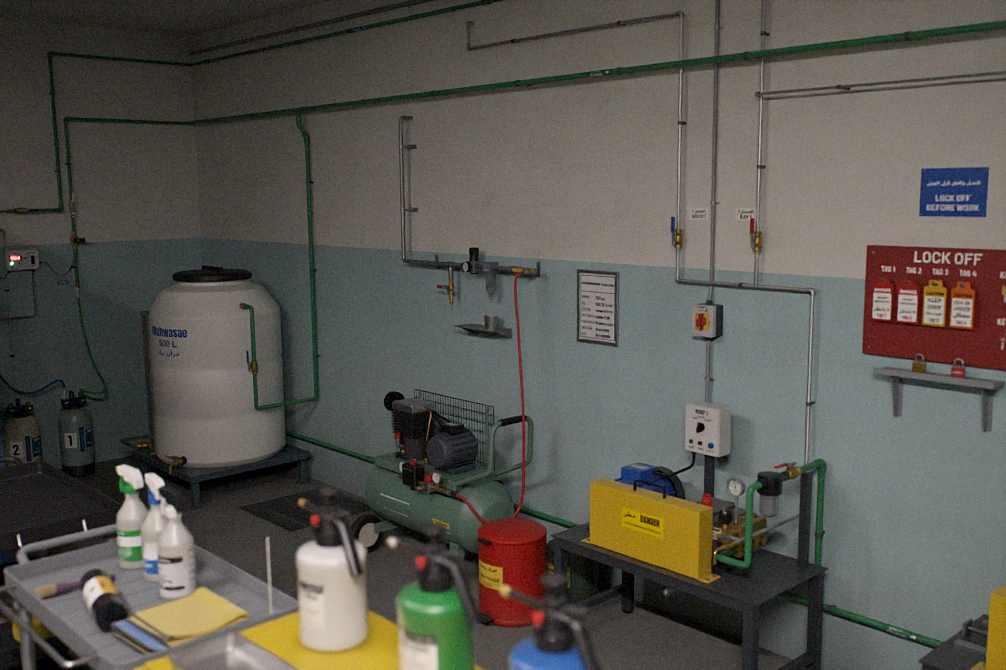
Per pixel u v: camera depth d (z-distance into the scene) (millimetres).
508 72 4709
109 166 6704
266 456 6119
